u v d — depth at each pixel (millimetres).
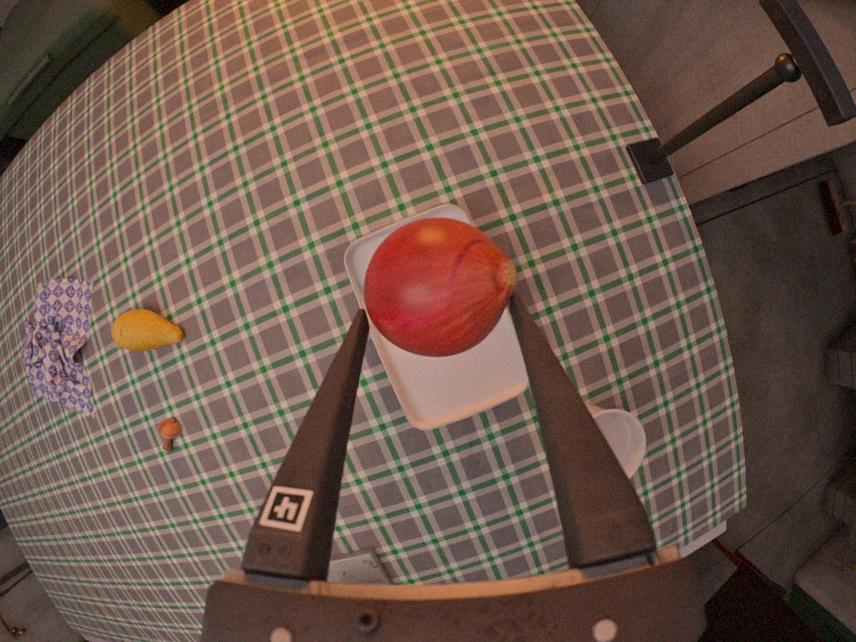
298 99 478
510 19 461
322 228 487
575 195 474
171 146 487
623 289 478
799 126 525
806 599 1229
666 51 841
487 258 159
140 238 496
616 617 64
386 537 506
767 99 583
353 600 79
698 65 752
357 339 176
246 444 506
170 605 536
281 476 115
